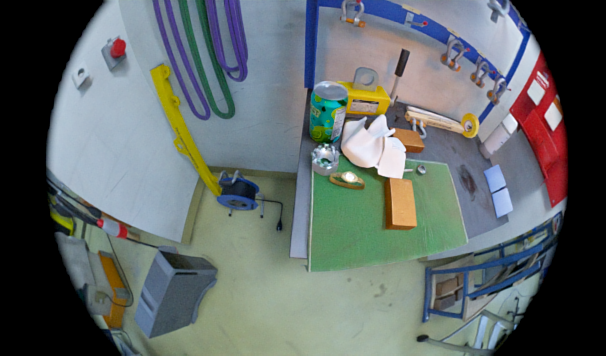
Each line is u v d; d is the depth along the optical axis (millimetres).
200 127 791
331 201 273
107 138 295
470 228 232
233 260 917
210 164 1152
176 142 747
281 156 1001
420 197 277
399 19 224
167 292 401
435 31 213
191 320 587
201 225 1021
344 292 834
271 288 840
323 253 222
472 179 302
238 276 862
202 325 602
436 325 563
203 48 409
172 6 214
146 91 483
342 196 278
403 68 283
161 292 373
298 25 373
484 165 334
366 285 853
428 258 814
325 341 634
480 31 176
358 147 295
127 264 670
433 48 341
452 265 794
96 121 213
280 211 1122
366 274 894
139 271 686
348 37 395
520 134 223
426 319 603
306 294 829
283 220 1089
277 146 918
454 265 790
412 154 335
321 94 252
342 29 374
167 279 417
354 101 341
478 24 159
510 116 197
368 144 293
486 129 447
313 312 761
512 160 284
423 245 221
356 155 290
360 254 220
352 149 293
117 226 286
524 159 209
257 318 713
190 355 385
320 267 211
